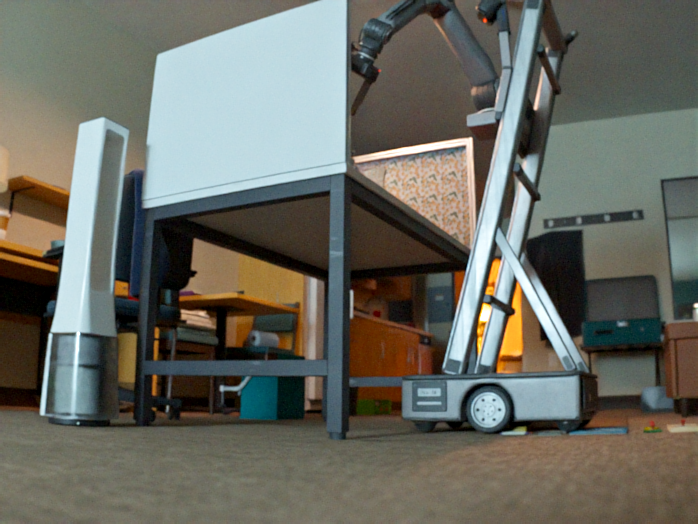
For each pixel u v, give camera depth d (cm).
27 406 336.1
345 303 183.2
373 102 549.0
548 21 231.5
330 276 185.4
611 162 552.8
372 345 626.5
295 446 147.6
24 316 336.7
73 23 386.7
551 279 547.3
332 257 186.3
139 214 252.9
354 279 330.1
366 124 594.6
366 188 202.5
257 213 231.9
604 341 474.5
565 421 190.2
